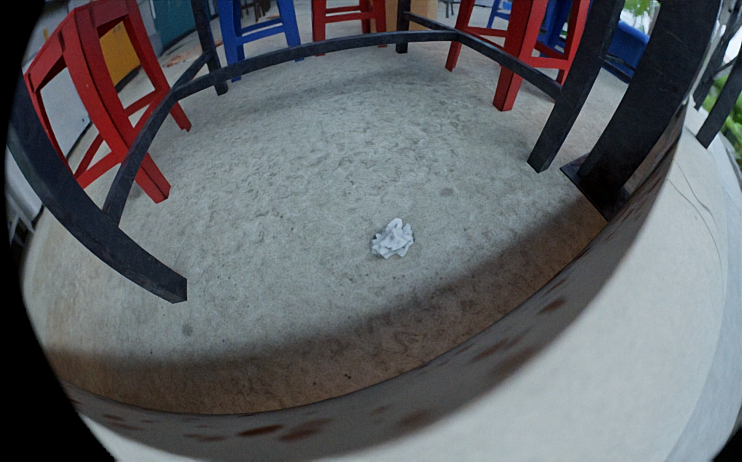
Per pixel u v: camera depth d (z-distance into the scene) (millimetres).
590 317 64
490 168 434
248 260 273
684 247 82
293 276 270
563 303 103
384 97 585
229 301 227
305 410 123
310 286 264
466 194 387
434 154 448
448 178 409
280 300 245
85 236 60
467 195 386
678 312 55
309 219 331
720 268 64
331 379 190
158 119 235
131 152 165
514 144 494
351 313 249
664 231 91
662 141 675
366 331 236
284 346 207
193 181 352
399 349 224
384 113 532
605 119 674
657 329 53
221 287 237
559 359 55
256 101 560
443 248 319
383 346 225
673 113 209
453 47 688
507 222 354
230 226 303
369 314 250
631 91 272
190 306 203
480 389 57
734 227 349
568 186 419
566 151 500
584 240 334
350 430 56
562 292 134
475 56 901
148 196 306
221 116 510
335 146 444
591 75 272
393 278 285
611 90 970
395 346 227
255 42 1056
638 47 1004
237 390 150
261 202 341
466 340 235
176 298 190
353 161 420
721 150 1092
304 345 213
